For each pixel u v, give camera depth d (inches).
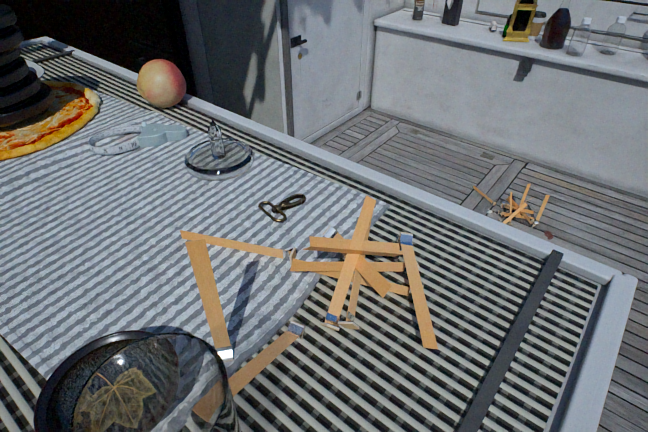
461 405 12.78
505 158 77.13
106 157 23.71
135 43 91.62
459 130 82.53
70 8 106.68
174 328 14.77
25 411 12.64
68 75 33.86
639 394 42.05
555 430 12.44
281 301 15.71
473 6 80.45
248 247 17.55
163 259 17.42
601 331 14.57
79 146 23.98
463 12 82.14
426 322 14.09
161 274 16.77
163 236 18.53
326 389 13.19
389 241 18.53
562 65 65.77
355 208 20.10
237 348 14.14
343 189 21.31
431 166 75.02
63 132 25.20
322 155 23.72
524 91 71.26
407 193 20.94
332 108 82.75
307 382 13.37
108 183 21.71
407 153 78.53
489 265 17.38
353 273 16.21
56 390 11.70
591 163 70.25
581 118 67.81
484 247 18.22
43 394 11.29
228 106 81.43
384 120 89.06
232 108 80.93
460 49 74.52
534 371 13.66
